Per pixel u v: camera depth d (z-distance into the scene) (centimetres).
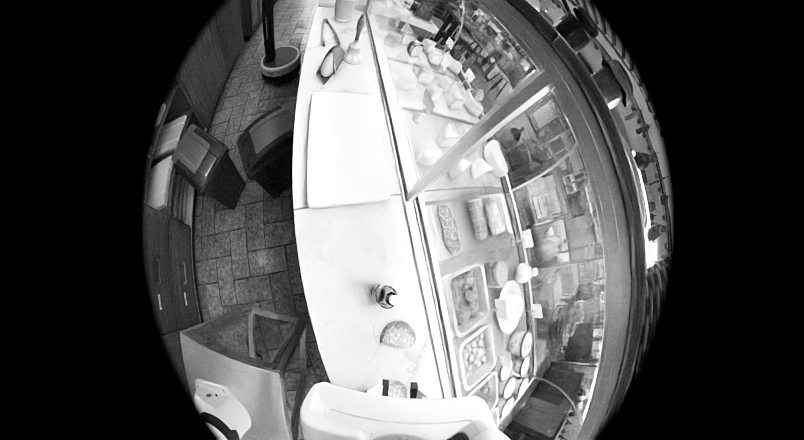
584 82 6.6
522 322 68.2
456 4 265.6
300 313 95.2
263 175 70.9
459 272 47.0
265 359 74.8
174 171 37.0
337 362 28.8
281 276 94.6
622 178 5.8
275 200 101.4
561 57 7.7
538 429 108.9
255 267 86.9
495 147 68.3
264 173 70.5
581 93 7.9
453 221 58.0
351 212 37.1
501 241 69.7
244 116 94.8
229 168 65.1
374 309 34.9
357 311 33.3
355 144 38.9
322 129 35.9
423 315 39.3
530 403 162.3
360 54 45.0
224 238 77.9
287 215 104.0
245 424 16.7
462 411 12.2
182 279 40.2
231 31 52.2
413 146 56.3
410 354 35.8
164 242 28.2
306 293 29.6
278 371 30.8
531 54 11.4
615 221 7.5
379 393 16.6
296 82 121.7
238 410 17.7
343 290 33.0
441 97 70.4
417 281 40.5
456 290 48.9
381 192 39.4
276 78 104.0
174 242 37.2
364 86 45.6
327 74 37.5
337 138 37.1
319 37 42.2
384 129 45.3
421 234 42.6
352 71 45.0
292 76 115.1
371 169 39.4
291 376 71.2
